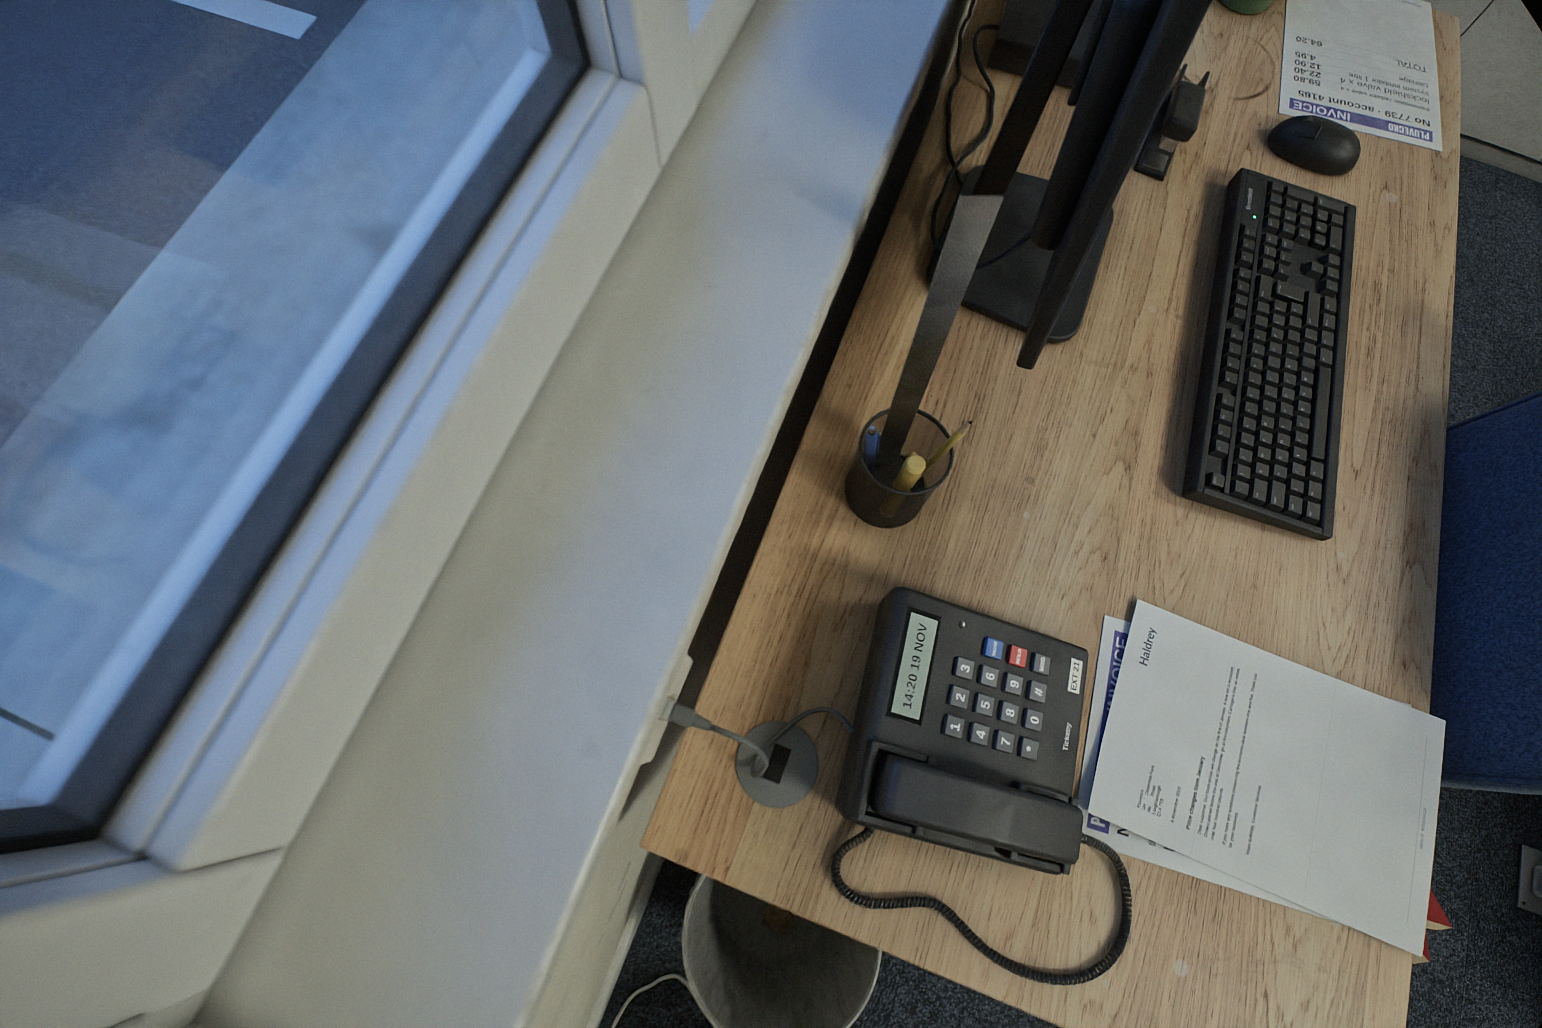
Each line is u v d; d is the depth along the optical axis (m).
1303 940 0.539
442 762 0.342
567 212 0.331
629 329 0.425
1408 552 0.645
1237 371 0.678
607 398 0.410
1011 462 0.671
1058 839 0.499
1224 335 0.697
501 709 0.351
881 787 0.489
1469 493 0.699
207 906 0.255
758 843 0.559
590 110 0.352
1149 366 0.708
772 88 0.492
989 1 0.882
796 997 0.989
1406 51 0.861
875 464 0.663
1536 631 0.602
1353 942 0.539
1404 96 0.835
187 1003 0.295
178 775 0.246
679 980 1.151
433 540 0.317
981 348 0.713
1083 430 0.683
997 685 0.556
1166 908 0.546
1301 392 0.674
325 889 0.323
